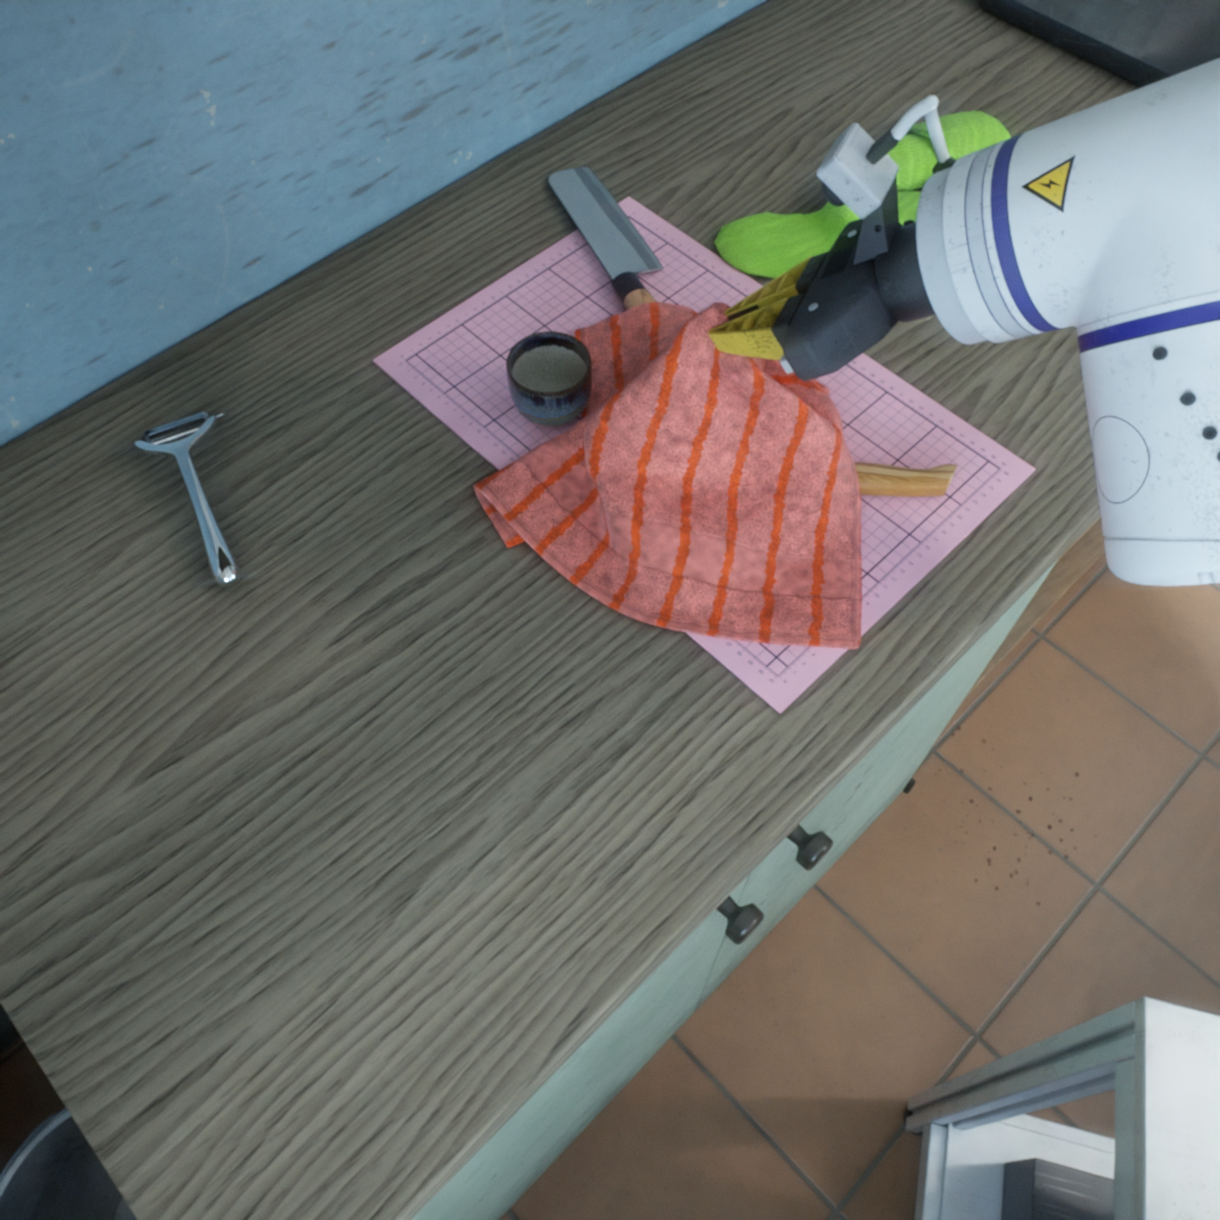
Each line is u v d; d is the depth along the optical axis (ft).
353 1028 1.961
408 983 2.003
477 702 2.310
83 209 2.459
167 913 2.072
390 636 2.396
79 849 2.139
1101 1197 3.614
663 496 2.432
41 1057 1.936
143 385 2.794
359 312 2.934
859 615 2.399
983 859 5.071
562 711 2.298
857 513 2.522
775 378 2.644
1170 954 4.839
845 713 2.295
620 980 2.005
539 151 3.302
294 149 2.763
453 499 2.597
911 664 2.358
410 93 2.914
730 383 2.351
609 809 2.182
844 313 1.892
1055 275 1.638
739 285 2.976
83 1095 1.903
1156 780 5.279
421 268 3.026
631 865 2.121
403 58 2.824
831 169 1.780
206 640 2.391
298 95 2.670
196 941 2.044
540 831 2.158
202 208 2.680
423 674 2.346
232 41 2.458
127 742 2.261
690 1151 4.423
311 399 2.768
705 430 2.385
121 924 2.061
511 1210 4.312
